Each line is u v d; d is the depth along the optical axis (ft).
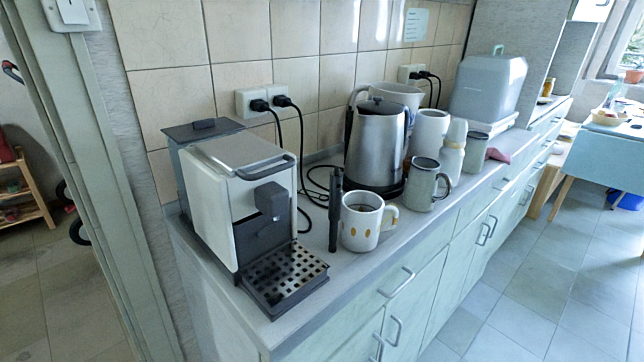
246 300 1.559
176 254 2.269
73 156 1.698
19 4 1.337
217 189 1.361
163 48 1.800
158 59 1.802
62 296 5.013
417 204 2.286
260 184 1.497
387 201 2.434
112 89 1.714
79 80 1.570
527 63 4.006
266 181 1.517
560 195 6.941
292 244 1.788
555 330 4.717
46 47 1.443
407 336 3.156
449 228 2.820
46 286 5.182
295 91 2.601
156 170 2.023
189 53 1.909
